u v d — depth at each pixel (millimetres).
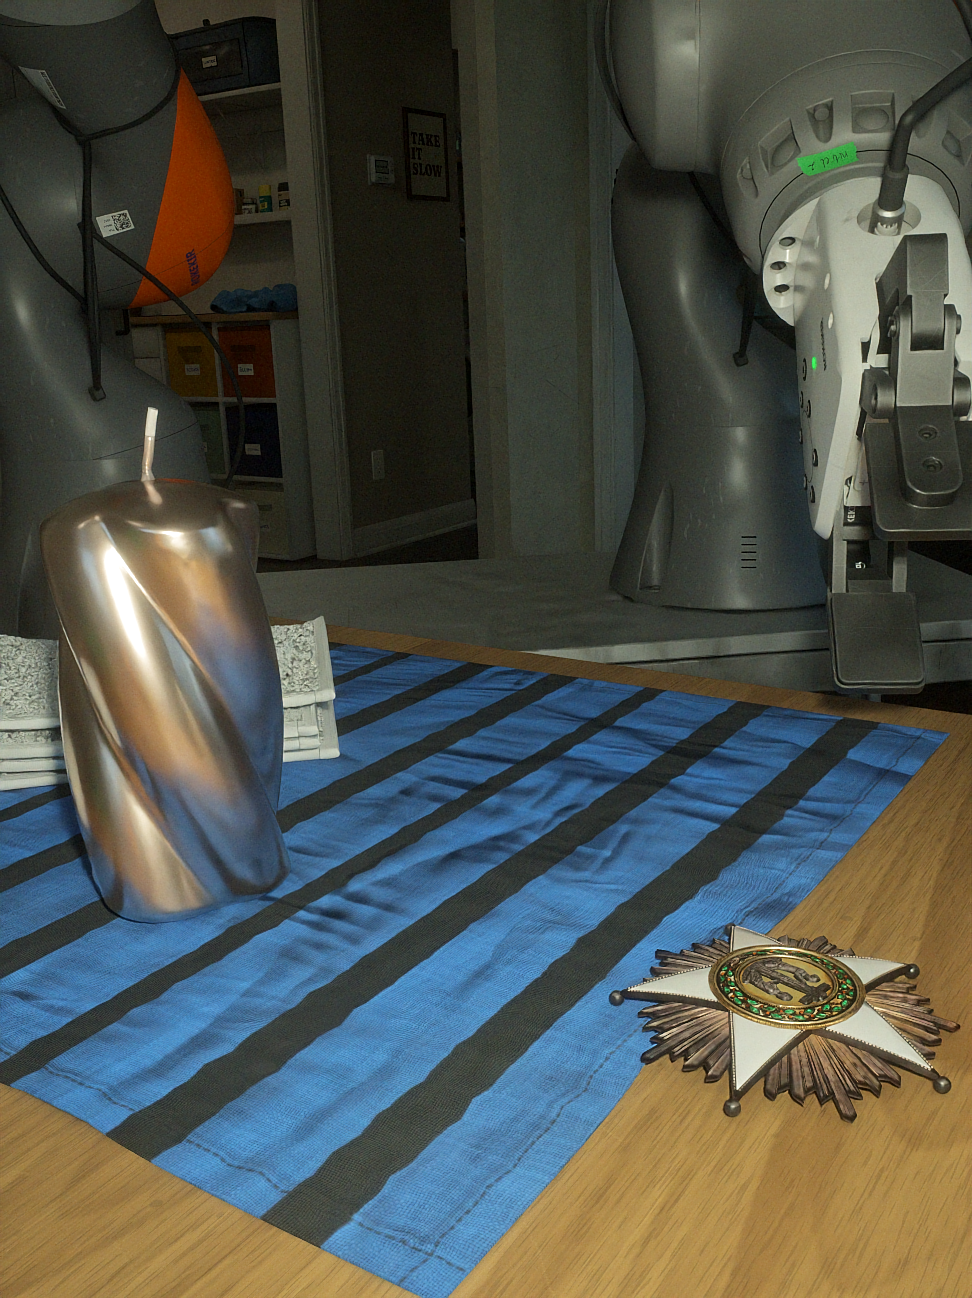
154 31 907
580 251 3733
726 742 534
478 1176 275
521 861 428
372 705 602
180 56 4673
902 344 370
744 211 492
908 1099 296
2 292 981
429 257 5095
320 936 382
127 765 379
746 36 497
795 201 478
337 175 4585
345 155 4608
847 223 430
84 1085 312
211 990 354
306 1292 245
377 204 4789
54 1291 248
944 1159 275
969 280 408
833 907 390
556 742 542
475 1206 265
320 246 4550
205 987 356
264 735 399
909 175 440
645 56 521
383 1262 251
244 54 4515
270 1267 252
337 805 483
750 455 1083
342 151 4592
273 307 4609
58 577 364
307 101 4418
